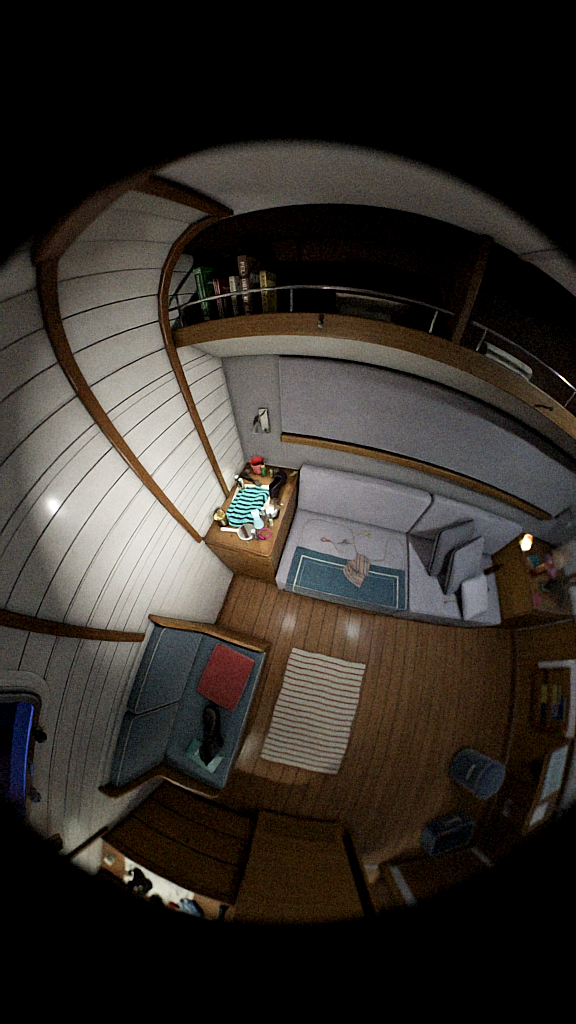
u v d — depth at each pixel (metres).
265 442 1.212
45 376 0.179
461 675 1.181
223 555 1.233
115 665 0.539
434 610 1.114
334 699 1.209
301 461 1.280
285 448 1.217
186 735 0.756
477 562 1.066
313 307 0.509
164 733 0.692
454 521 1.160
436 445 0.825
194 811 0.551
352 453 1.051
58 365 0.194
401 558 1.326
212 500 1.110
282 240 0.282
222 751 0.723
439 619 1.185
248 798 0.761
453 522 1.170
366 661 1.353
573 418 0.223
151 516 0.679
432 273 0.260
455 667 1.229
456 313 0.244
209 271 0.319
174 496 0.787
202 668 0.981
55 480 0.299
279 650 1.427
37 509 0.265
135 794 0.433
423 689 1.179
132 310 0.269
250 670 0.936
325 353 0.609
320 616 1.562
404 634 1.440
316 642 1.453
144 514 0.641
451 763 0.755
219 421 0.953
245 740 1.046
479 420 0.615
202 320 0.540
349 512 1.428
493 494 0.891
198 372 0.670
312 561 1.334
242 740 1.003
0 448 0.145
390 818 0.565
